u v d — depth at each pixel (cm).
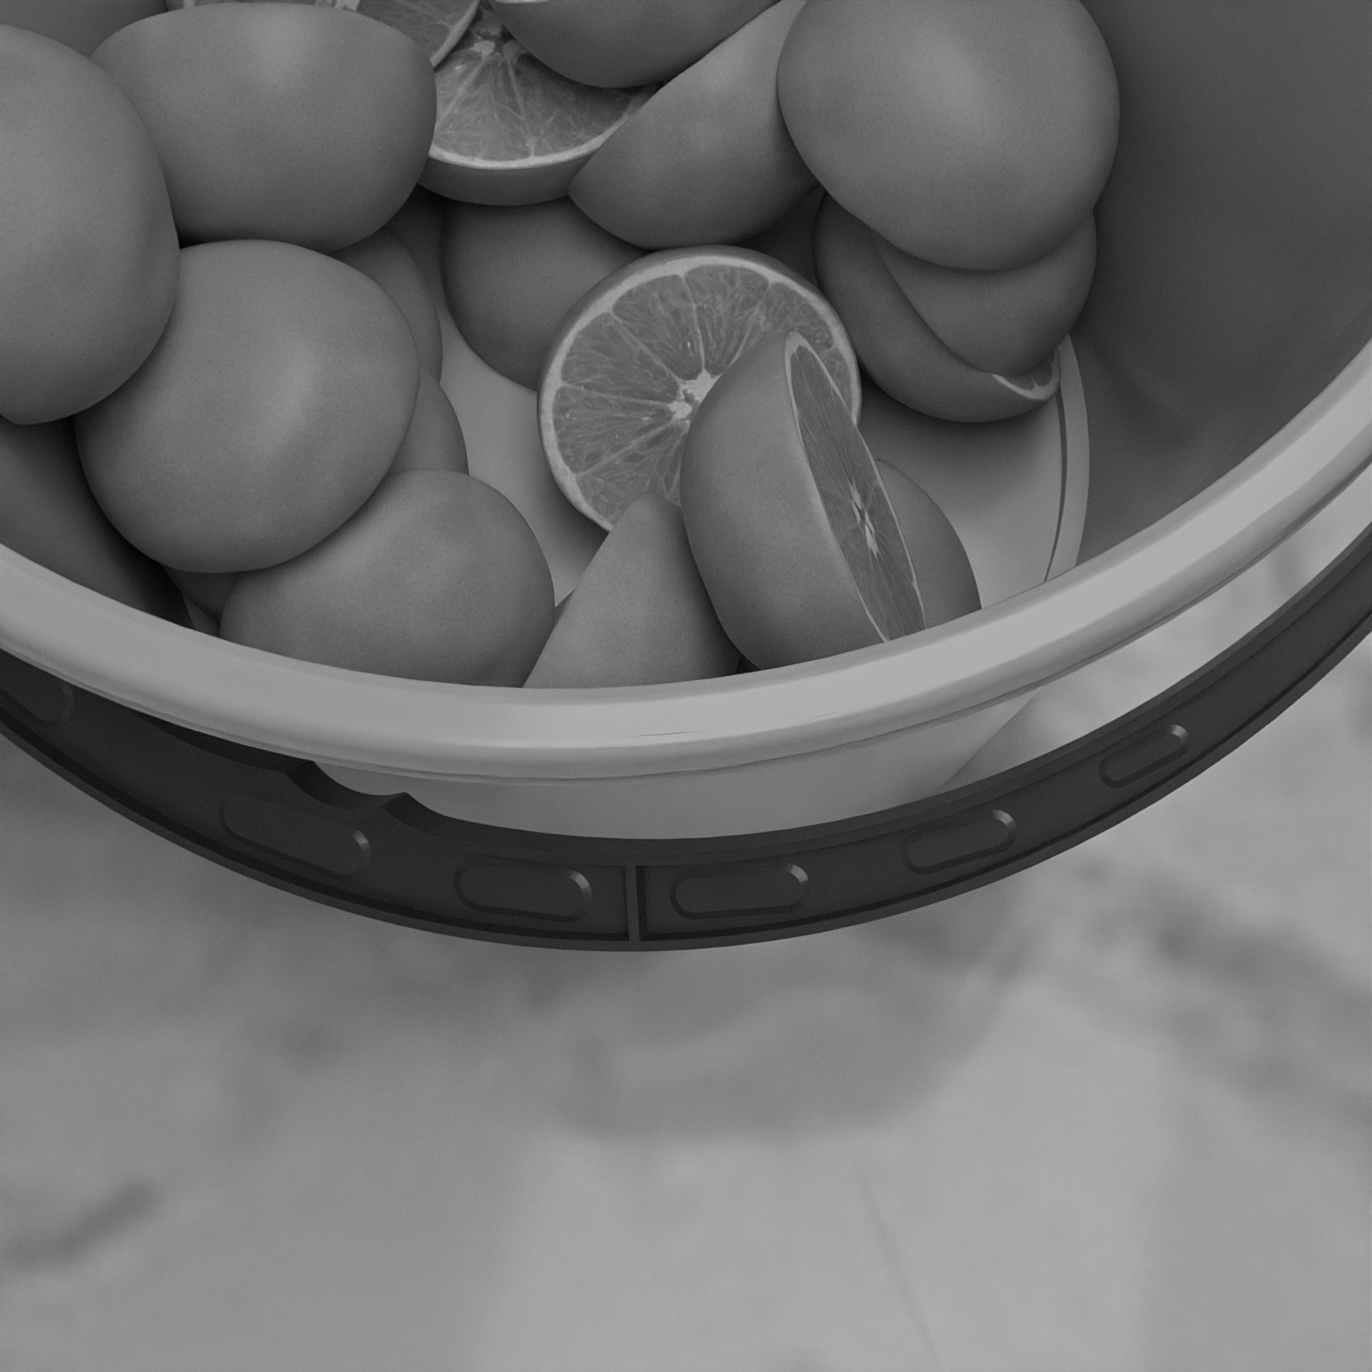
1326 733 50.6
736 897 31.8
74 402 39.7
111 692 25.7
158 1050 48.2
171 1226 47.1
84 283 37.8
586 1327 46.5
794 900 31.5
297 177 42.6
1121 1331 46.6
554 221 50.4
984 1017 48.6
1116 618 25.6
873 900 31.3
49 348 38.0
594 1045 48.3
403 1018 48.5
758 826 38.5
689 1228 47.2
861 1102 48.0
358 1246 47.0
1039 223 43.4
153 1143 47.6
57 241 37.3
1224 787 50.2
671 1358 46.4
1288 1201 47.4
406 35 46.6
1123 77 45.8
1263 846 49.7
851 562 38.3
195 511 42.1
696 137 44.6
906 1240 47.1
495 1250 47.0
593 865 32.3
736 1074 48.2
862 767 34.9
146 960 48.8
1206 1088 48.1
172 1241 47.0
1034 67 42.6
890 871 31.2
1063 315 47.0
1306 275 36.7
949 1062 48.3
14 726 34.0
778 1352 46.4
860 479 42.3
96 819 49.8
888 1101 48.0
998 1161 47.6
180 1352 46.3
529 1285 46.8
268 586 44.2
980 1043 48.4
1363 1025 48.6
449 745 25.1
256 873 33.2
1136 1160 47.7
